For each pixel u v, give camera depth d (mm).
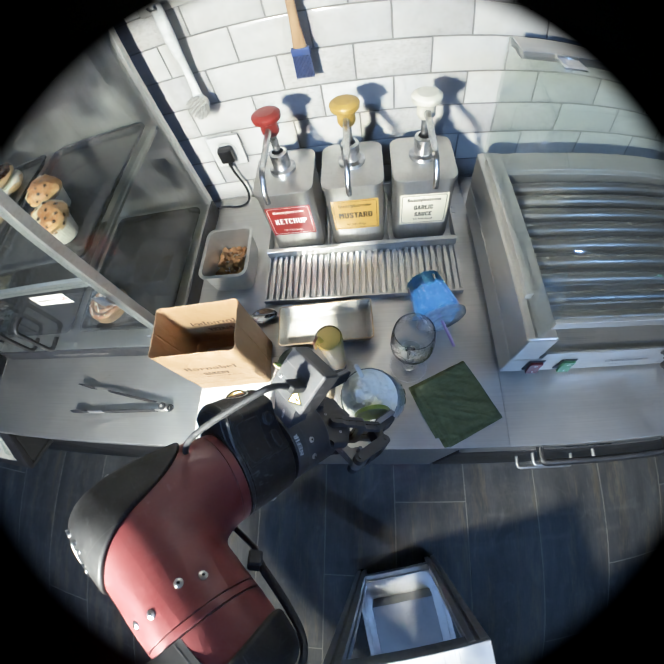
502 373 643
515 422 603
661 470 1271
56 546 1512
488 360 658
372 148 681
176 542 200
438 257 756
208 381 681
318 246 794
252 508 275
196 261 814
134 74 562
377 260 777
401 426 631
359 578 1207
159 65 604
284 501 1481
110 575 184
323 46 591
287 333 742
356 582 1134
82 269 473
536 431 590
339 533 1396
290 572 1355
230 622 172
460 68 615
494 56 583
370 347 706
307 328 742
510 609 1175
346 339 684
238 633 169
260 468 277
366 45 585
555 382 620
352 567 1333
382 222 754
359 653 1189
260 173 550
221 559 206
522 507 1328
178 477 238
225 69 625
